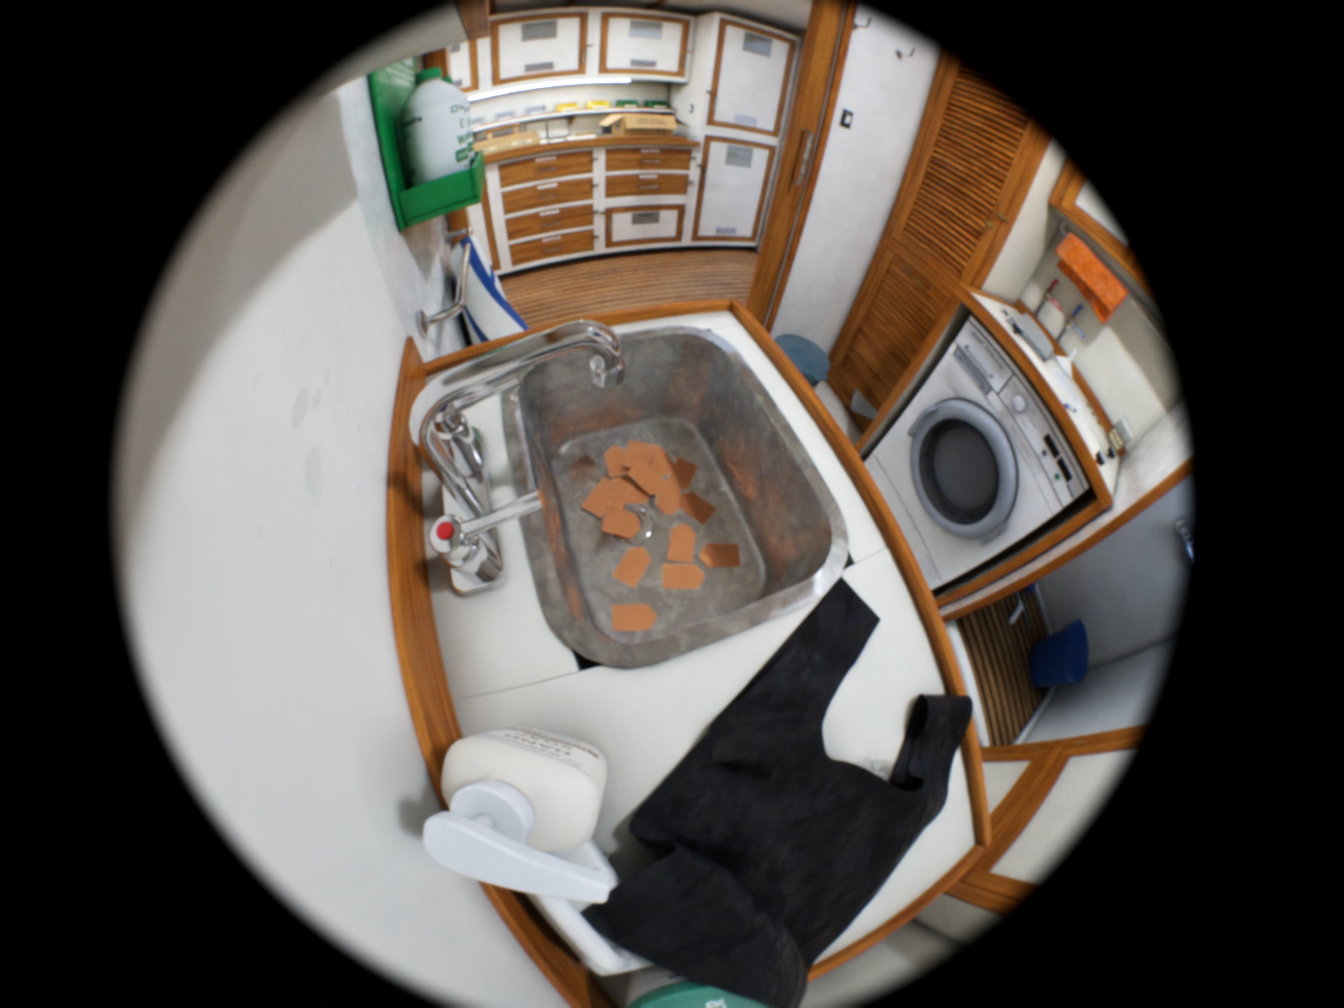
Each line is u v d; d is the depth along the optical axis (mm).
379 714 146
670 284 1984
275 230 78
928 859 157
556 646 266
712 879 149
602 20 591
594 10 510
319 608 130
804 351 1237
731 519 483
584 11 506
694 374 481
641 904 138
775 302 1196
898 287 1025
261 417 101
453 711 228
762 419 390
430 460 239
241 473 85
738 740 227
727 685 259
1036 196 302
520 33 558
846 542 315
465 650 257
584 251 2004
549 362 405
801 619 285
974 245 620
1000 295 724
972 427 807
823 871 168
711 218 2008
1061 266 419
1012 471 688
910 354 1121
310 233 117
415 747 164
